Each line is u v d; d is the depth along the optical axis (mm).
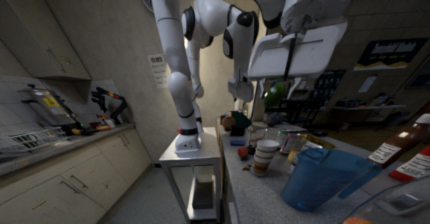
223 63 1333
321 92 3563
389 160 439
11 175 699
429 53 3030
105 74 1381
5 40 962
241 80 553
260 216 316
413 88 3552
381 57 3061
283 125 1180
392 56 3051
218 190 880
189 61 769
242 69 517
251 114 1402
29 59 1040
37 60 1046
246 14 404
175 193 888
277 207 338
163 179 2036
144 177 2113
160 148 2088
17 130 1017
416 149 2567
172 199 1623
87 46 1224
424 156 357
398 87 3528
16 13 874
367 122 4230
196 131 700
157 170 2302
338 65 3161
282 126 1147
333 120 4176
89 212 1122
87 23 1121
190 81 565
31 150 874
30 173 771
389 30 2749
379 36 2811
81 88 1464
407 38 2842
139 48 1240
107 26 1136
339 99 3721
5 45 977
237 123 1127
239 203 357
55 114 1087
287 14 239
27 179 758
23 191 740
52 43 1068
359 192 373
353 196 360
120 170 1512
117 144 1481
